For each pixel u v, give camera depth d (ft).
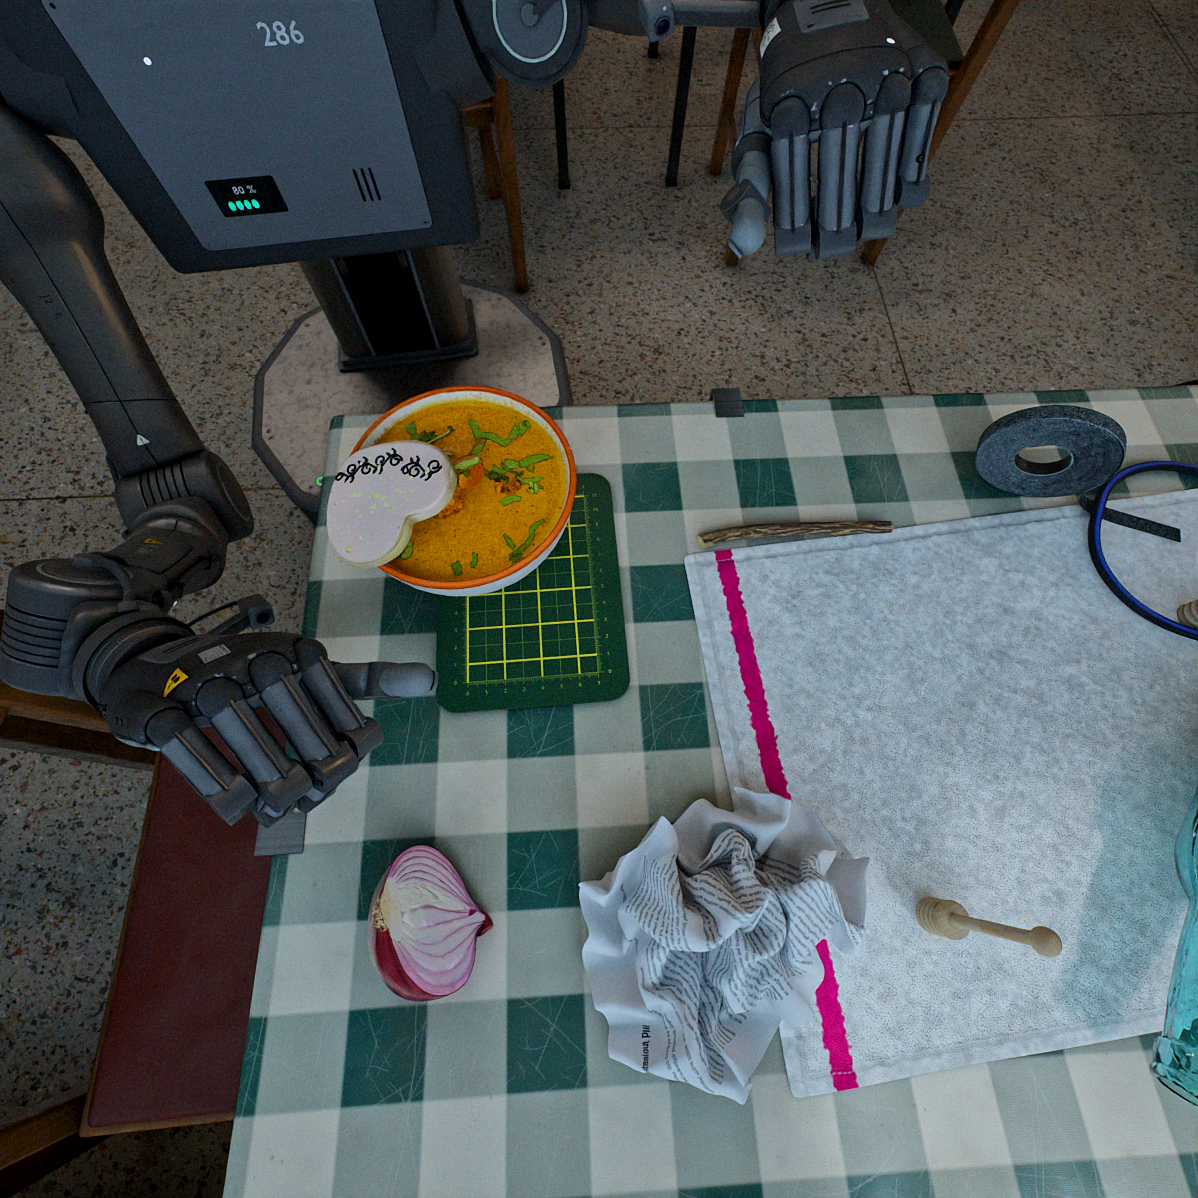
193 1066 1.933
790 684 1.426
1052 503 1.629
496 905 1.250
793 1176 1.099
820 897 1.159
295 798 1.020
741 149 1.137
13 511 4.340
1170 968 1.223
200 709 1.003
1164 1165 1.116
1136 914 1.257
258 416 3.660
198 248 2.305
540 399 3.736
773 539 1.573
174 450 2.170
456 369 3.812
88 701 1.232
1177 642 1.479
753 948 1.104
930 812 1.323
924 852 1.292
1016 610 1.502
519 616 1.470
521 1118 1.122
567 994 1.195
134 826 3.584
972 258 5.445
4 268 1.927
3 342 4.903
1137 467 1.645
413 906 1.122
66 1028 3.219
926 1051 1.165
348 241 2.381
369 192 2.222
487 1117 1.121
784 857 1.268
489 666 1.424
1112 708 1.416
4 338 4.918
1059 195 5.773
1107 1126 1.135
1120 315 5.219
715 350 4.995
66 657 1.209
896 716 1.400
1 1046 3.188
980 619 1.492
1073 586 1.529
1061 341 5.100
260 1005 1.179
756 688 1.421
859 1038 1.171
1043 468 1.553
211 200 2.155
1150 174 5.900
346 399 3.713
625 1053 1.119
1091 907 1.260
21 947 3.351
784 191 1.105
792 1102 1.138
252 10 1.725
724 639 1.464
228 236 2.279
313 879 1.262
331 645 1.449
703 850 1.272
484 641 1.446
